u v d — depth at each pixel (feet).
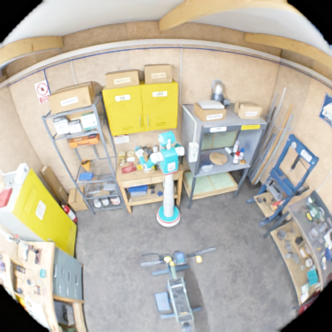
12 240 3.767
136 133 7.541
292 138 5.667
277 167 7.155
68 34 3.913
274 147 7.798
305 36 1.744
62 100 4.402
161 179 7.130
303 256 5.057
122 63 5.286
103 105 6.151
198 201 9.225
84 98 4.619
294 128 6.375
